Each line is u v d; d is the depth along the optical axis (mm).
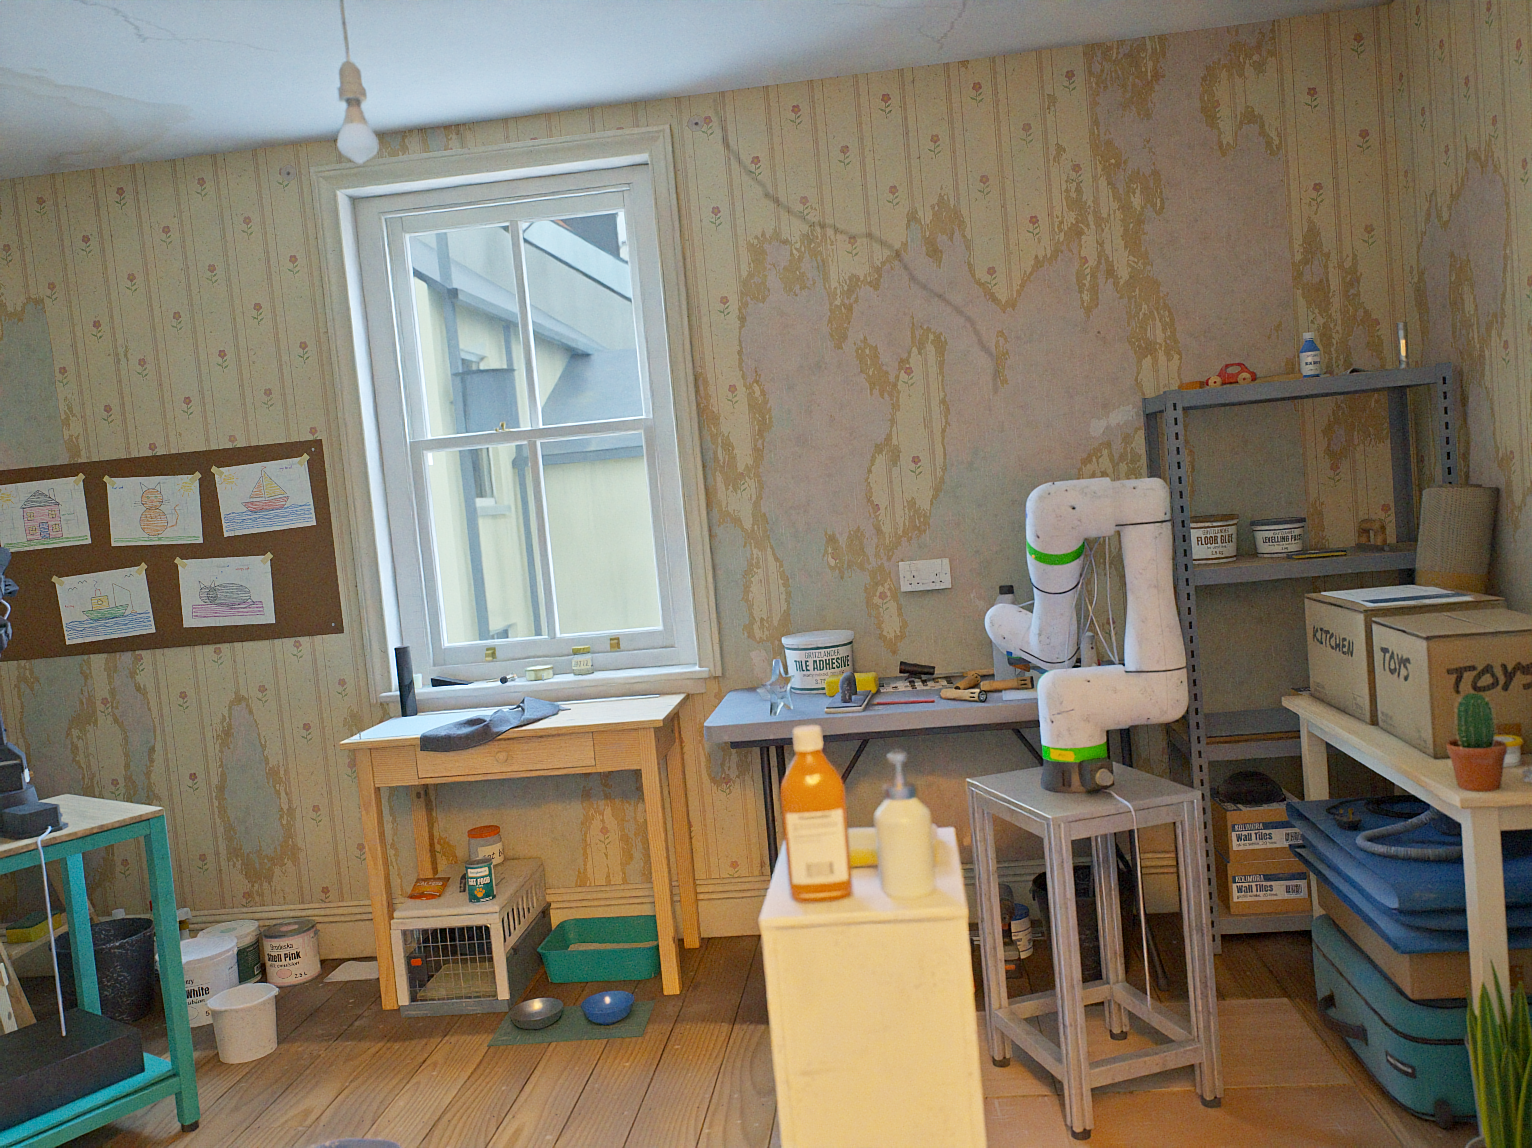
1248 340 3704
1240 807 3497
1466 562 3167
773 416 3857
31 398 4089
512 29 3174
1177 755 3777
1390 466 3690
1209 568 3408
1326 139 3644
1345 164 3644
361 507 3994
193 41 3074
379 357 4071
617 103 3829
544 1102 2980
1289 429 3710
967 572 3832
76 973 3254
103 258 4032
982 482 3809
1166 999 3230
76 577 4110
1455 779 2308
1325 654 3042
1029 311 3760
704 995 3527
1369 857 2639
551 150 3851
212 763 4117
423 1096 3071
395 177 3910
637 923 3936
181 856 4151
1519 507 3097
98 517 4089
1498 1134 2146
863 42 3498
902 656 3870
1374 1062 2704
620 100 3804
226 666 4089
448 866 3980
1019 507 3803
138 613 4098
